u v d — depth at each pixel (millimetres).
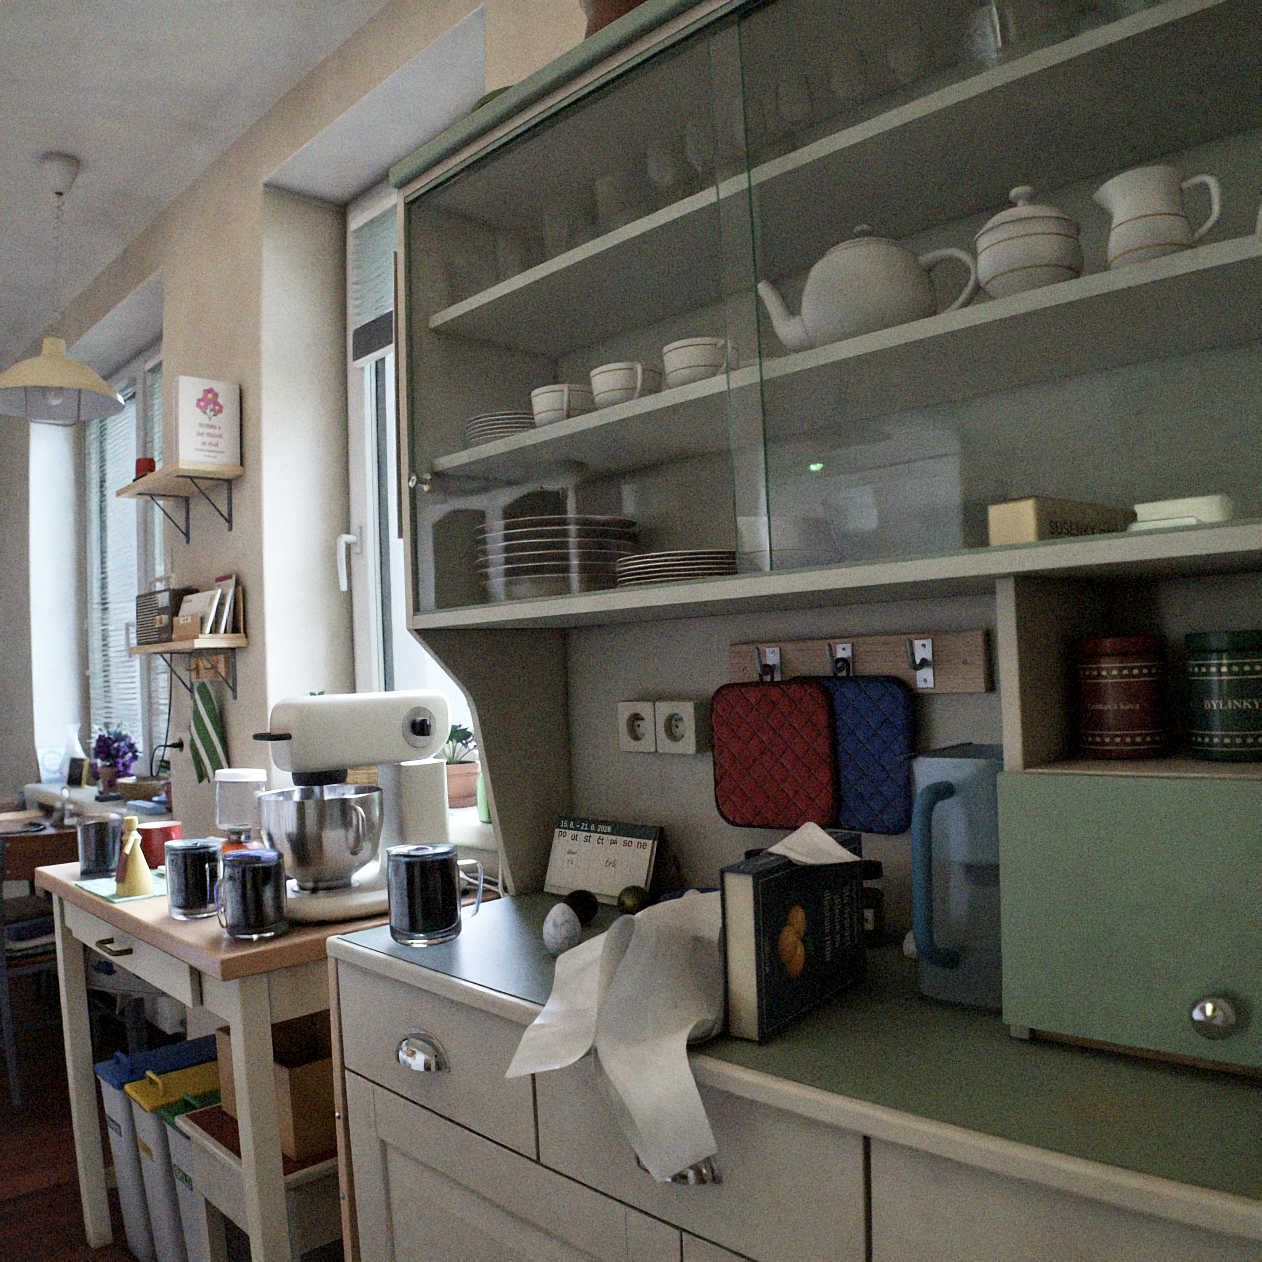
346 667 2520
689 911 1037
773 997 887
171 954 1466
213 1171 1605
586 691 1566
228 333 2517
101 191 2838
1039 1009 810
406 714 1682
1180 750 905
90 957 2067
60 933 1995
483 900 1665
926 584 918
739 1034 885
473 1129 1097
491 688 1489
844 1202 761
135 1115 1878
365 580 2447
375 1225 1255
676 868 1440
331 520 2509
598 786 1550
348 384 2548
